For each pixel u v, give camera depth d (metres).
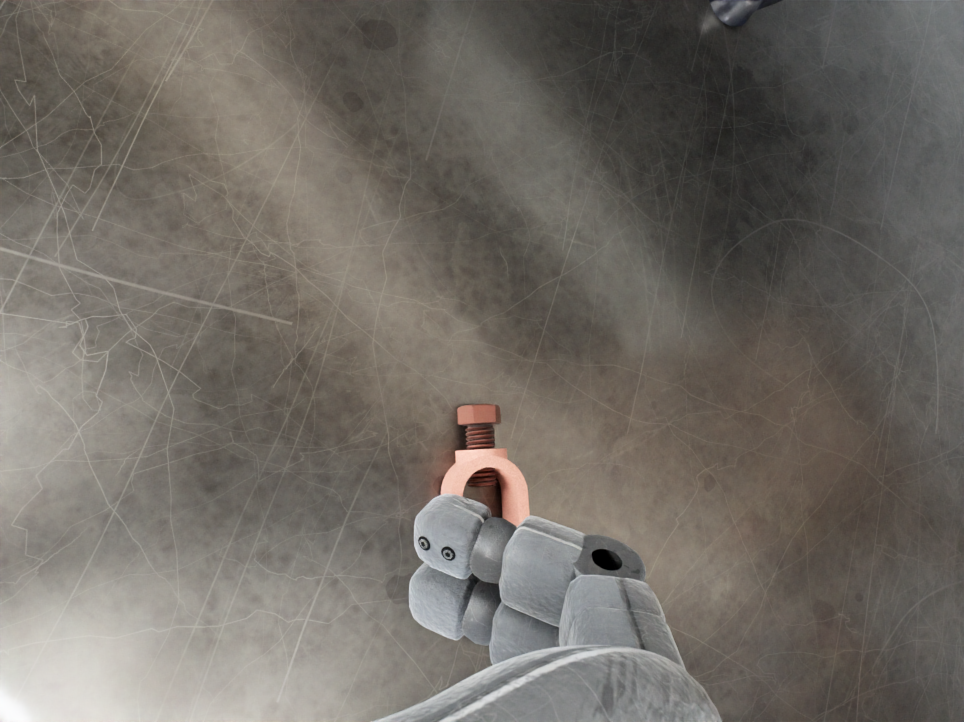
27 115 0.148
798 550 0.206
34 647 0.137
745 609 0.197
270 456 0.157
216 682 0.148
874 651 0.212
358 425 0.165
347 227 0.170
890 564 0.218
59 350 0.145
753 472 0.204
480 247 0.182
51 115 0.150
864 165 0.236
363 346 0.168
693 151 0.211
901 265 0.237
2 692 0.134
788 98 0.228
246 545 0.153
